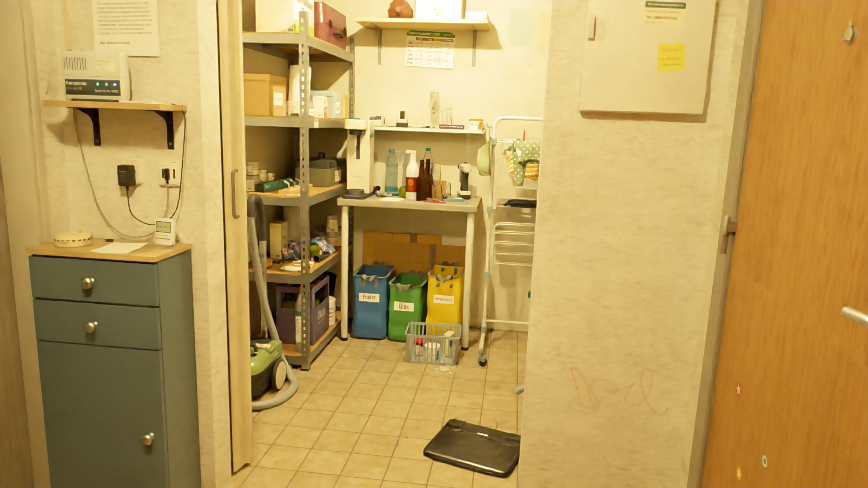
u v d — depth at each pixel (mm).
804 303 1191
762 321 1381
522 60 3705
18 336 1978
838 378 1055
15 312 1965
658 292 1827
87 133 1963
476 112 3798
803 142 1236
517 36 3681
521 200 3697
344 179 3867
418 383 3155
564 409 1935
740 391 1483
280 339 3406
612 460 1947
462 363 3440
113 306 1822
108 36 1886
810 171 1199
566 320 1879
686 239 1788
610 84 1700
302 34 2924
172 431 1933
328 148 3961
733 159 1584
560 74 1745
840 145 1094
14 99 1822
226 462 2228
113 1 1868
